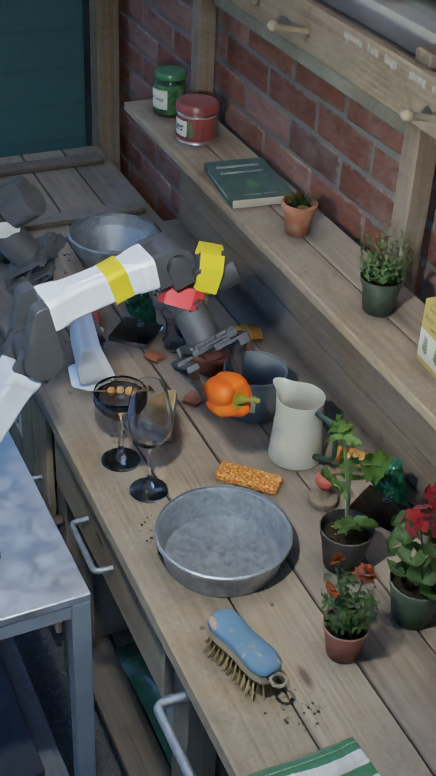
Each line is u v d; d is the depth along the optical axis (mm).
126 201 3038
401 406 1990
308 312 2263
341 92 2067
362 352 1773
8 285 1887
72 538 2394
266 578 1768
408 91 1766
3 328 2419
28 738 2170
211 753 1864
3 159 3239
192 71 2626
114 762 2506
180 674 1654
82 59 3425
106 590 2556
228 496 1907
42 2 3282
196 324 1744
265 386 2092
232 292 2567
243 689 1613
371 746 1539
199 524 1900
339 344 2165
